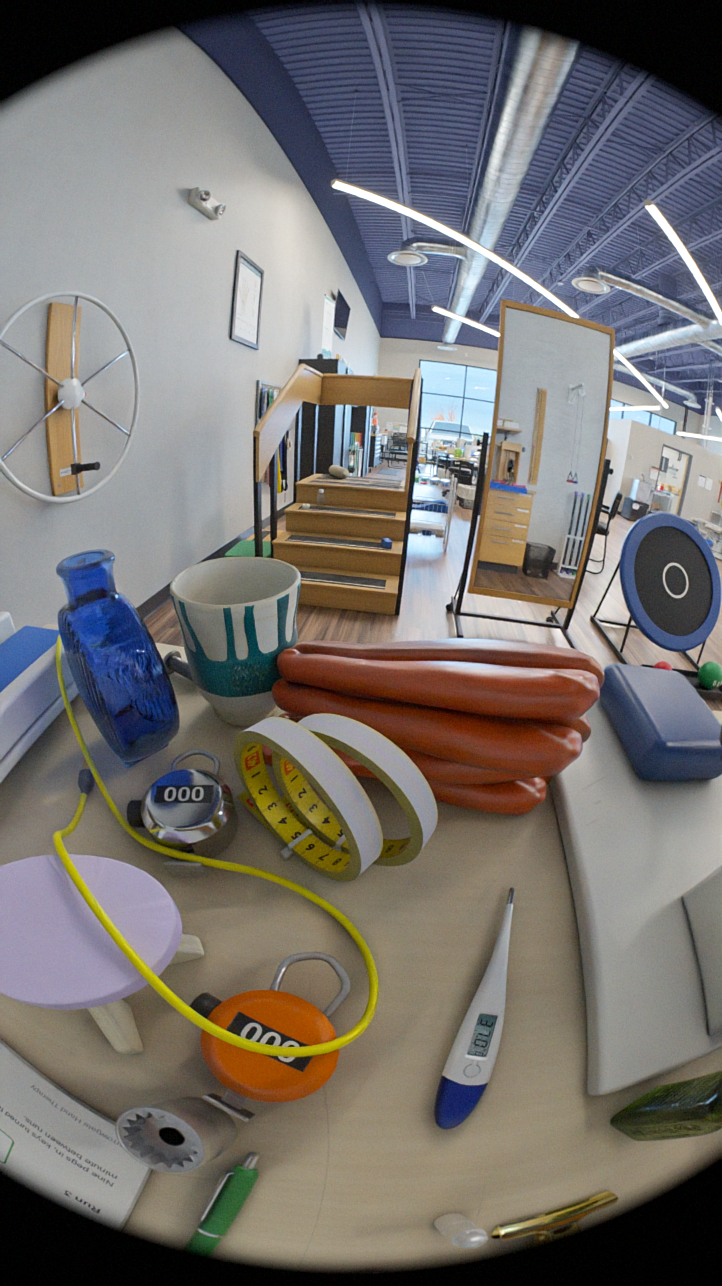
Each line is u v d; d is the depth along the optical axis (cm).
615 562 386.6
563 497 172.6
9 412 90.4
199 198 116.6
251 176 150.6
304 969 12.9
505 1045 9.2
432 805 14.7
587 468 163.4
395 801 21.6
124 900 10.1
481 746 17.0
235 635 21.1
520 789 19.8
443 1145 5.1
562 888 16.1
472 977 12.4
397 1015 11.0
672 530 187.5
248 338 252.8
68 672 23.1
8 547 108.3
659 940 11.0
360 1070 8.7
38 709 20.1
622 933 11.9
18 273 61.0
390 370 1074.6
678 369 764.7
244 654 22.0
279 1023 8.8
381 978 12.6
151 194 90.9
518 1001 11.1
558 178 211.1
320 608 231.7
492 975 11.8
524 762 16.1
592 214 269.9
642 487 685.7
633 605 187.8
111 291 110.4
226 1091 6.6
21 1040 5.9
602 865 15.5
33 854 14.9
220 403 244.4
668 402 914.8
